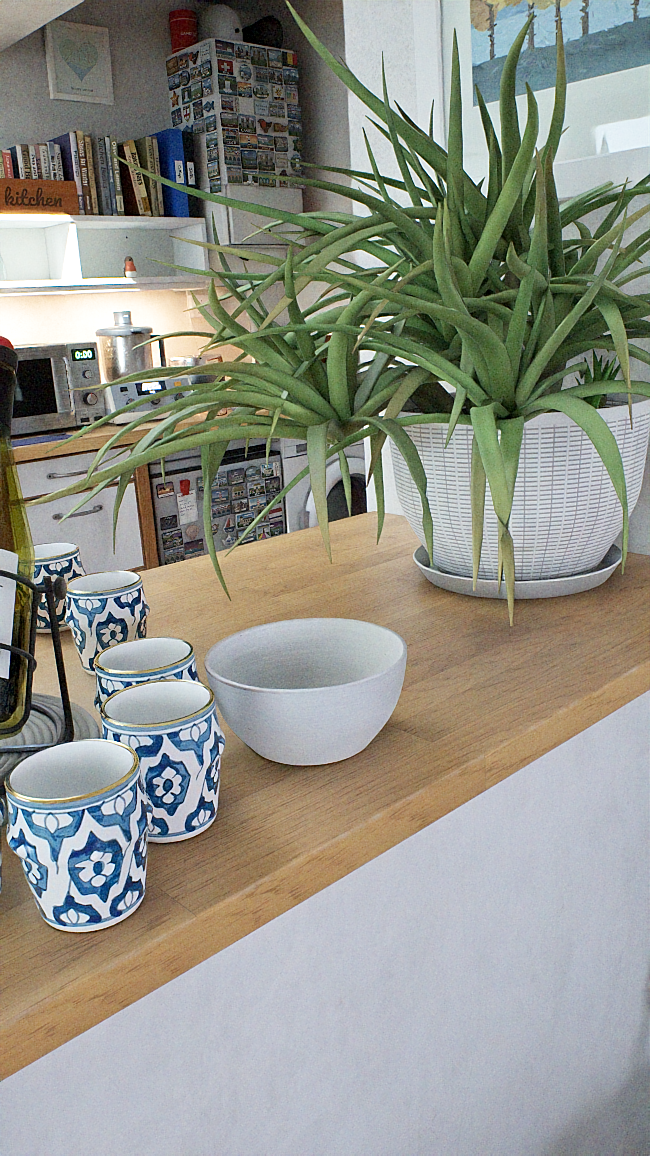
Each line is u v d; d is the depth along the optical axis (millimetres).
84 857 461
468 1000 740
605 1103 970
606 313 835
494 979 763
